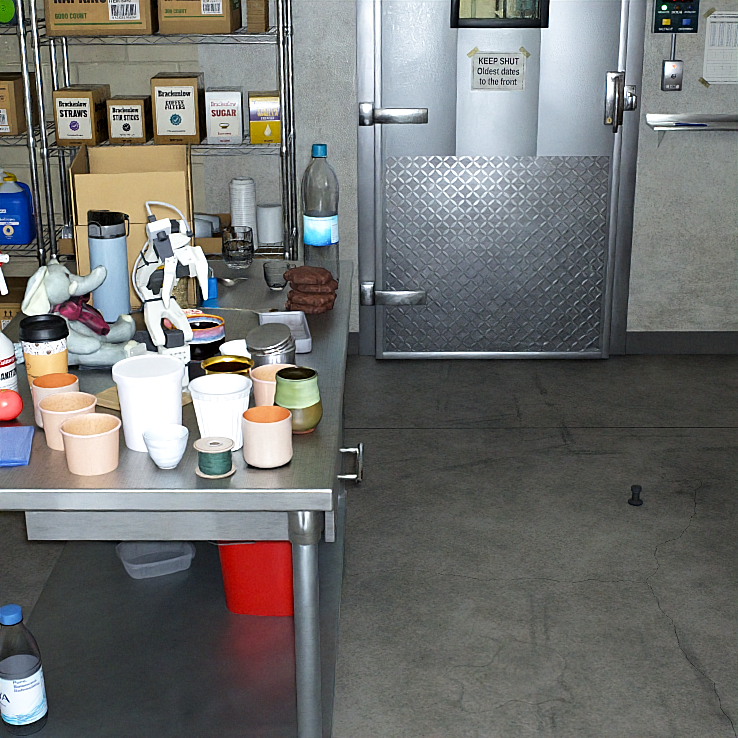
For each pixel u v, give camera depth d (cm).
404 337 517.1
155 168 307.2
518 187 495.9
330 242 293.1
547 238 502.7
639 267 517.4
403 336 516.9
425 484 406.8
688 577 347.4
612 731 280.8
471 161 492.6
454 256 505.5
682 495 397.6
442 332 516.2
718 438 441.7
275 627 275.8
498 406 472.5
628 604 333.8
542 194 496.7
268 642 269.9
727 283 519.3
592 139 489.6
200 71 492.2
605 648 313.4
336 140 500.9
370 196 507.2
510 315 513.6
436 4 473.1
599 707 289.6
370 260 516.1
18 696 233.9
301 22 485.7
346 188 507.4
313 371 213.5
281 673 258.6
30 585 345.0
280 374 213.6
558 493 399.7
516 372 508.4
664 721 284.1
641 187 506.2
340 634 320.6
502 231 501.9
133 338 261.2
